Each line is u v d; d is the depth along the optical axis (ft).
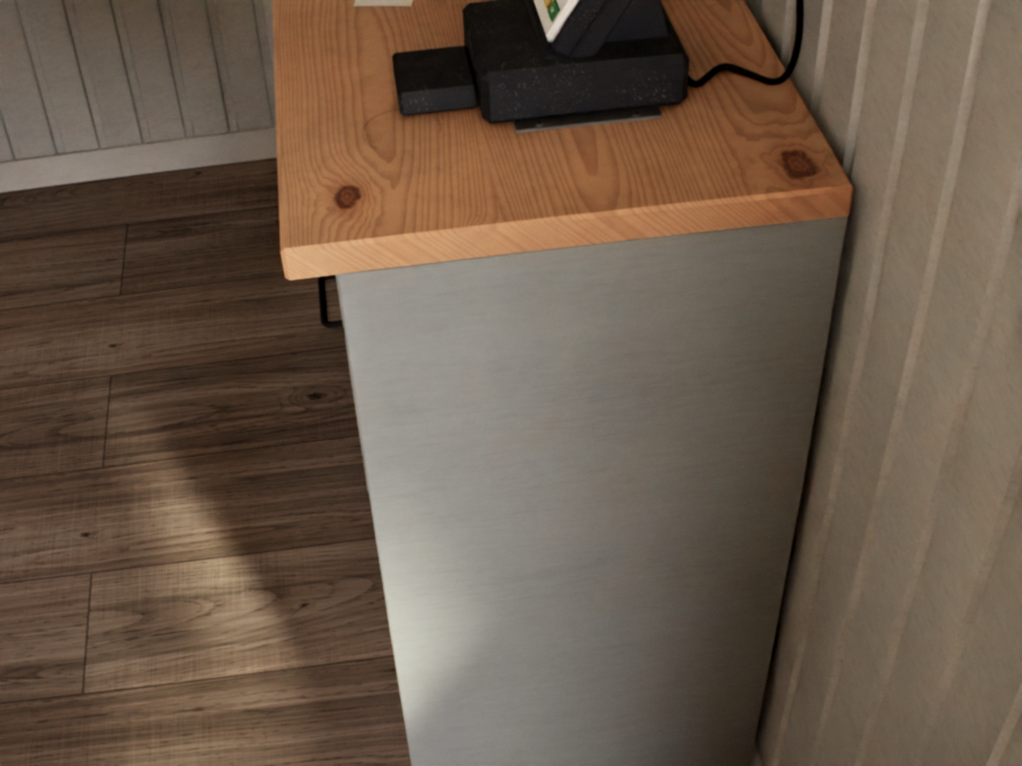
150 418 7.118
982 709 3.079
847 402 3.814
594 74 3.577
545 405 3.798
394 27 4.072
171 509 6.652
